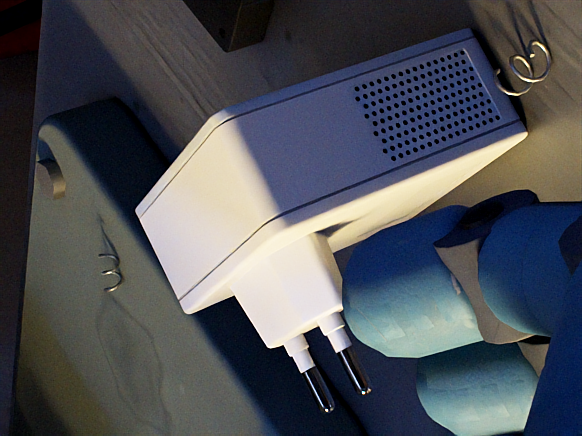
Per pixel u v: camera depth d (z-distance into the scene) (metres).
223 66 0.374
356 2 0.307
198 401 0.403
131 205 0.410
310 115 0.244
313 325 0.260
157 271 0.397
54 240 0.468
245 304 0.265
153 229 0.277
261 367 0.380
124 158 0.423
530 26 0.259
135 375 0.444
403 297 0.121
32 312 0.523
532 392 0.126
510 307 0.110
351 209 0.243
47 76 0.496
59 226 0.458
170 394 0.422
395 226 0.127
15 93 0.976
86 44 0.453
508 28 0.264
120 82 0.440
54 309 0.497
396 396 0.355
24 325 0.539
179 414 0.421
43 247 0.482
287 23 0.336
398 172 0.248
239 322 0.389
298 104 0.243
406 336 0.123
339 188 0.240
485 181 0.288
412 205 0.290
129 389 0.455
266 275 0.252
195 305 0.273
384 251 0.124
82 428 0.520
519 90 0.268
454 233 0.119
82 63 0.462
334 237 0.274
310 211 0.235
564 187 0.267
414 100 0.257
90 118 0.432
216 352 0.381
